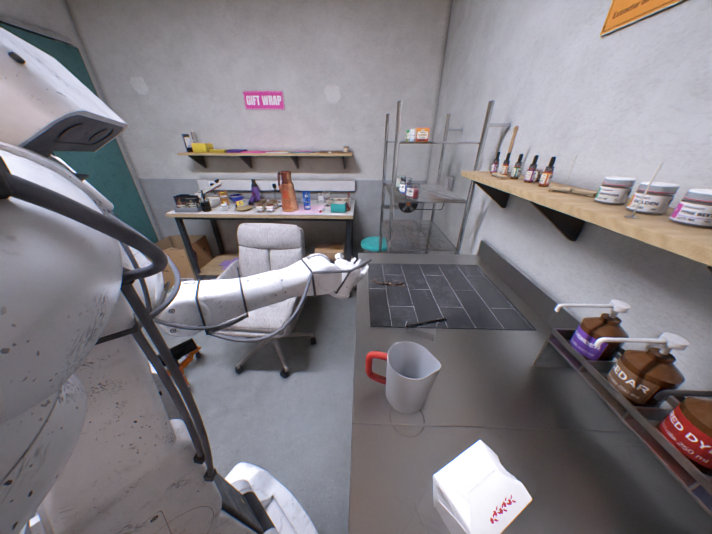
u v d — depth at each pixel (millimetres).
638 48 575
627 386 456
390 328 796
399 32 1883
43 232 80
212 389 1553
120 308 219
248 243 1642
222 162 2371
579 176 723
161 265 138
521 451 483
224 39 1933
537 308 861
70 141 198
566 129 771
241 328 1378
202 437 267
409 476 447
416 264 1200
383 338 756
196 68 2026
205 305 471
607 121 643
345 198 2443
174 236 2668
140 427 267
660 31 533
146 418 272
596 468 459
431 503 414
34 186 79
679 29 501
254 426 1354
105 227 98
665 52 524
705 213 375
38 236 78
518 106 1010
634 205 465
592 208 496
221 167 2394
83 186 149
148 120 2218
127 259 400
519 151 999
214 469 330
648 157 551
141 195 2509
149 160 2382
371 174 2385
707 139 458
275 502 852
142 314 184
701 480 341
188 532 332
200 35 1925
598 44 672
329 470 1175
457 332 781
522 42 992
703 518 400
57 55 1765
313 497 1087
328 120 2177
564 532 384
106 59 2015
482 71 1320
